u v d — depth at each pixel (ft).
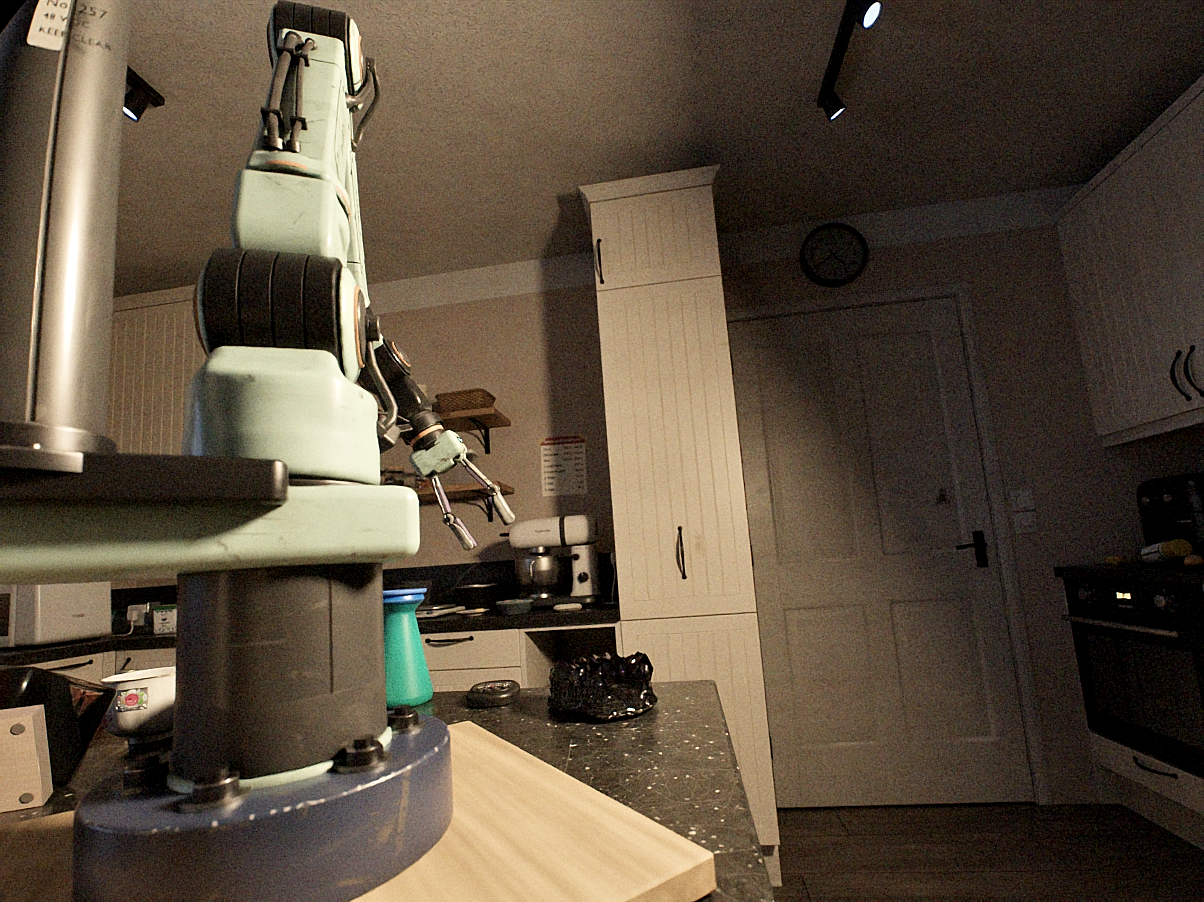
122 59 0.842
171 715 1.870
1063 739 7.037
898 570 7.554
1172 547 5.877
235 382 0.883
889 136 6.622
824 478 7.834
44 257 0.714
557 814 0.984
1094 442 7.391
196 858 0.687
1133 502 7.246
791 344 8.134
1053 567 7.282
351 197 1.602
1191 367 5.944
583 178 6.978
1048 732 7.068
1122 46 5.552
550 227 7.950
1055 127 6.661
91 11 0.783
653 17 4.942
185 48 4.872
